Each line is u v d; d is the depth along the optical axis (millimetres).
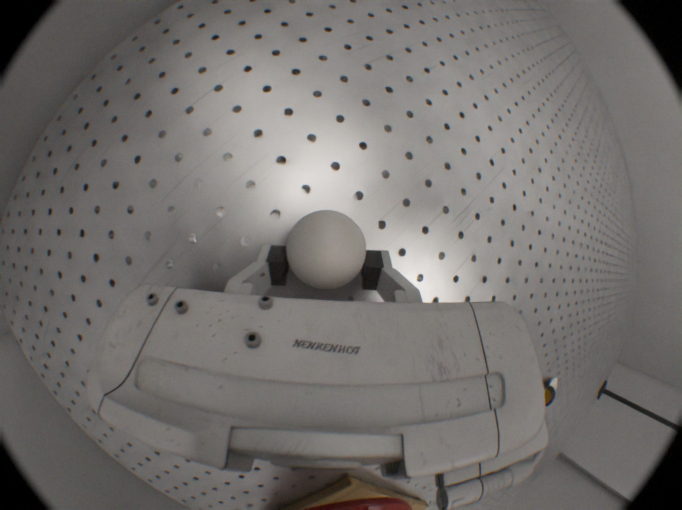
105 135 120
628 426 395
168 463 158
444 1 166
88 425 132
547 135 215
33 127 84
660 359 363
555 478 570
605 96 303
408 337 94
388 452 56
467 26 175
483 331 96
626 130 300
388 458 61
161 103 130
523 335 93
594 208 266
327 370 82
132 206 140
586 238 259
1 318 125
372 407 75
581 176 244
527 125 204
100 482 165
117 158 127
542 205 219
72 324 127
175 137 137
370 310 103
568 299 257
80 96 102
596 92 274
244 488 180
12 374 118
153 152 135
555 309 248
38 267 110
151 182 139
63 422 189
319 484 198
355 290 178
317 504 184
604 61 219
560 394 306
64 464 119
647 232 381
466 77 181
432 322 99
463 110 183
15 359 145
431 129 178
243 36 135
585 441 600
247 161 152
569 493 412
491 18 182
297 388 79
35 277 109
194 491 167
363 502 190
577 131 238
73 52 70
